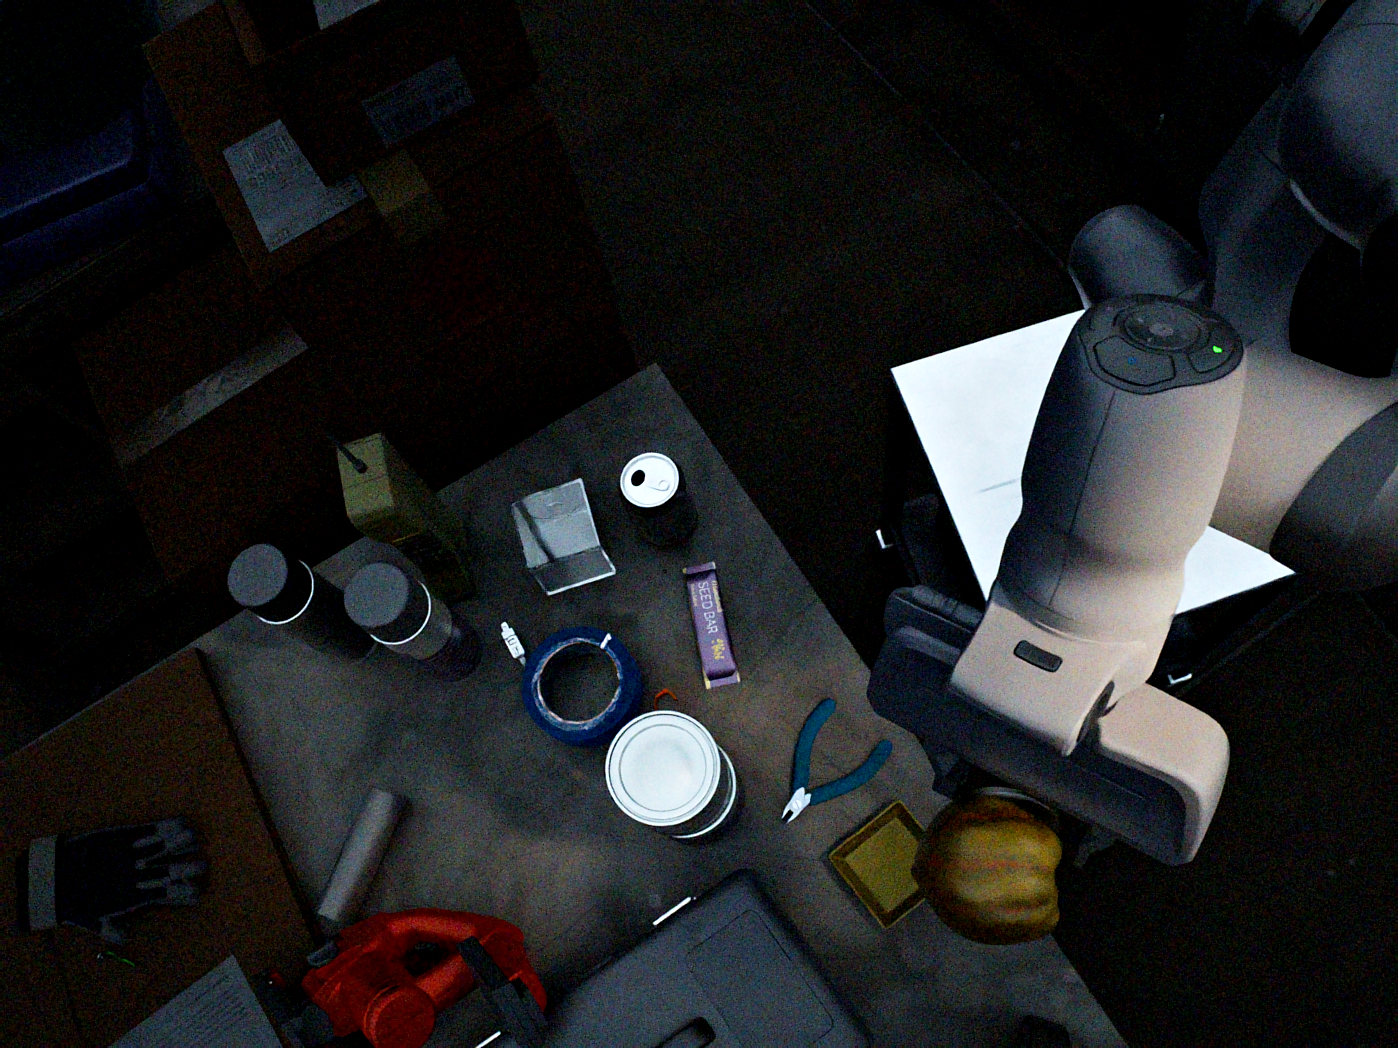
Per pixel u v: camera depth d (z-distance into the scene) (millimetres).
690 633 1083
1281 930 1669
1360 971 1627
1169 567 467
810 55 2502
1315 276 1822
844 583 1998
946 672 578
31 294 1327
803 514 2060
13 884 1044
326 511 1227
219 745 1075
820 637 1064
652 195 2397
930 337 2171
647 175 2421
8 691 2132
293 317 950
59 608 2043
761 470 2106
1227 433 432
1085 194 2258
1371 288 570
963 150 2340
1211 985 1653
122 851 1022
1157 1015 1648
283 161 960
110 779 1075
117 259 1356
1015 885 568
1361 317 1771
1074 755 551
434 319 1063
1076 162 2293
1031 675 477
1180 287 944
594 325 1245
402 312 1028
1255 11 700
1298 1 665
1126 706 537
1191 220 2103
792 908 970
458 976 880
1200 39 1753
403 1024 850
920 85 2427
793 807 996
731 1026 836
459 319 1085
